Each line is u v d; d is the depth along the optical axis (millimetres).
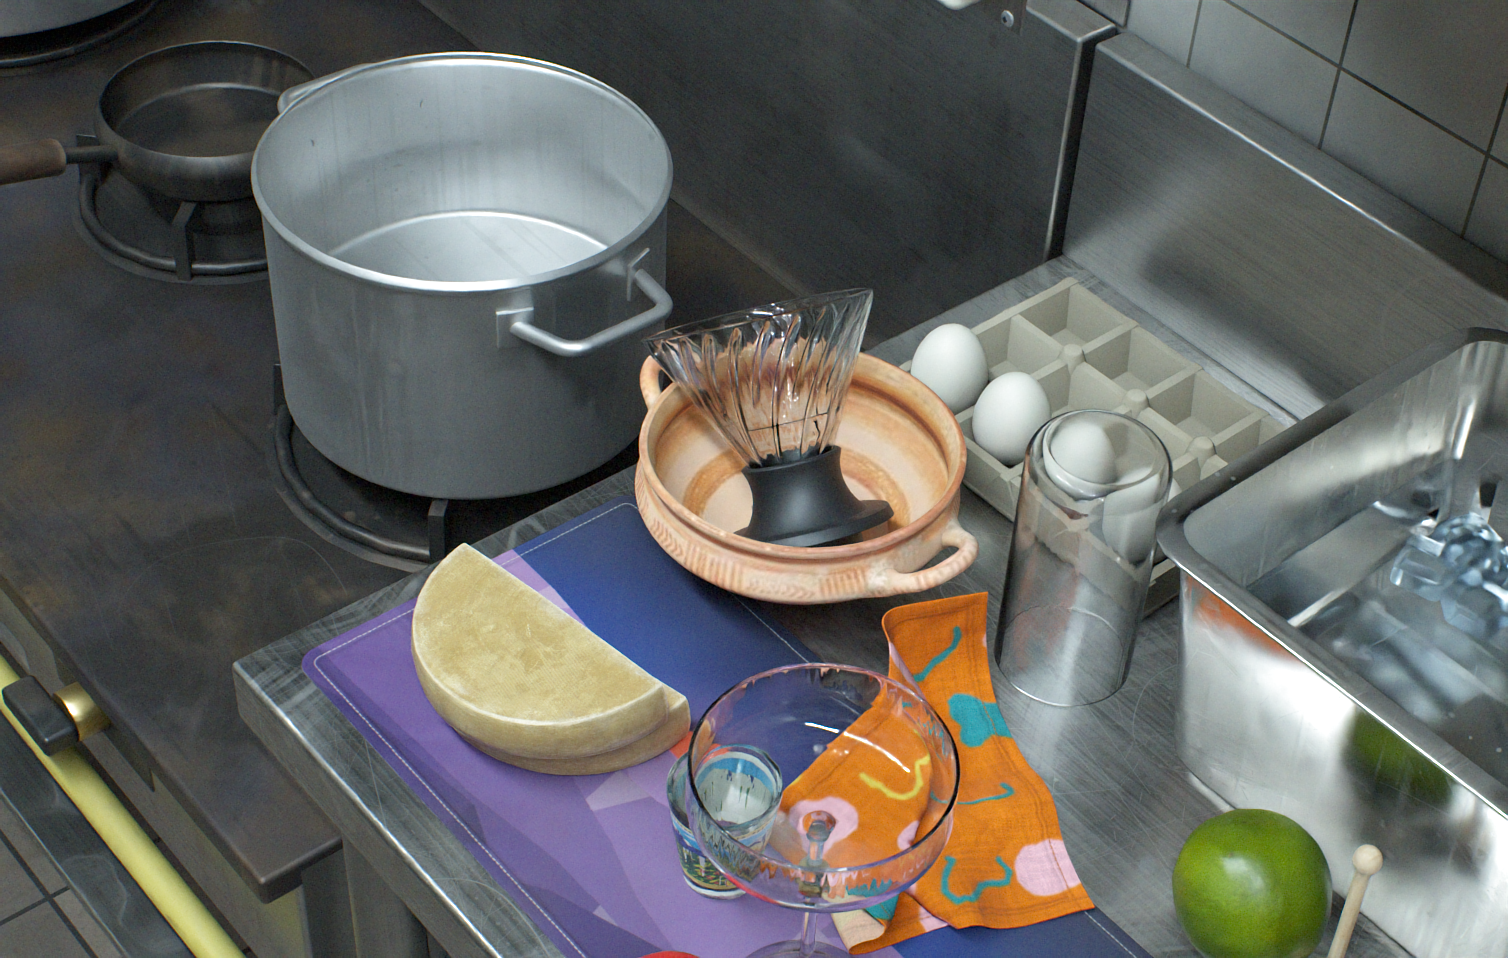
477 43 1830
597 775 1054
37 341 1514
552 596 1136
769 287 1640
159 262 1573
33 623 1345
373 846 1035
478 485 1365
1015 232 1418
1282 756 1018
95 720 1370
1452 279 1175
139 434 1457
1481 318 1171
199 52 1656
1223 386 1282
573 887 1005
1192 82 1280
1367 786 979
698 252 1662
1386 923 1021
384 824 1023
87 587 1354
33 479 1417
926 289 1513
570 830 1028
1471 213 1186
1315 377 1280
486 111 1462
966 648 1111
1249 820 984
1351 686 940
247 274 1586
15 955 1878
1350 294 1233
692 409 1179
